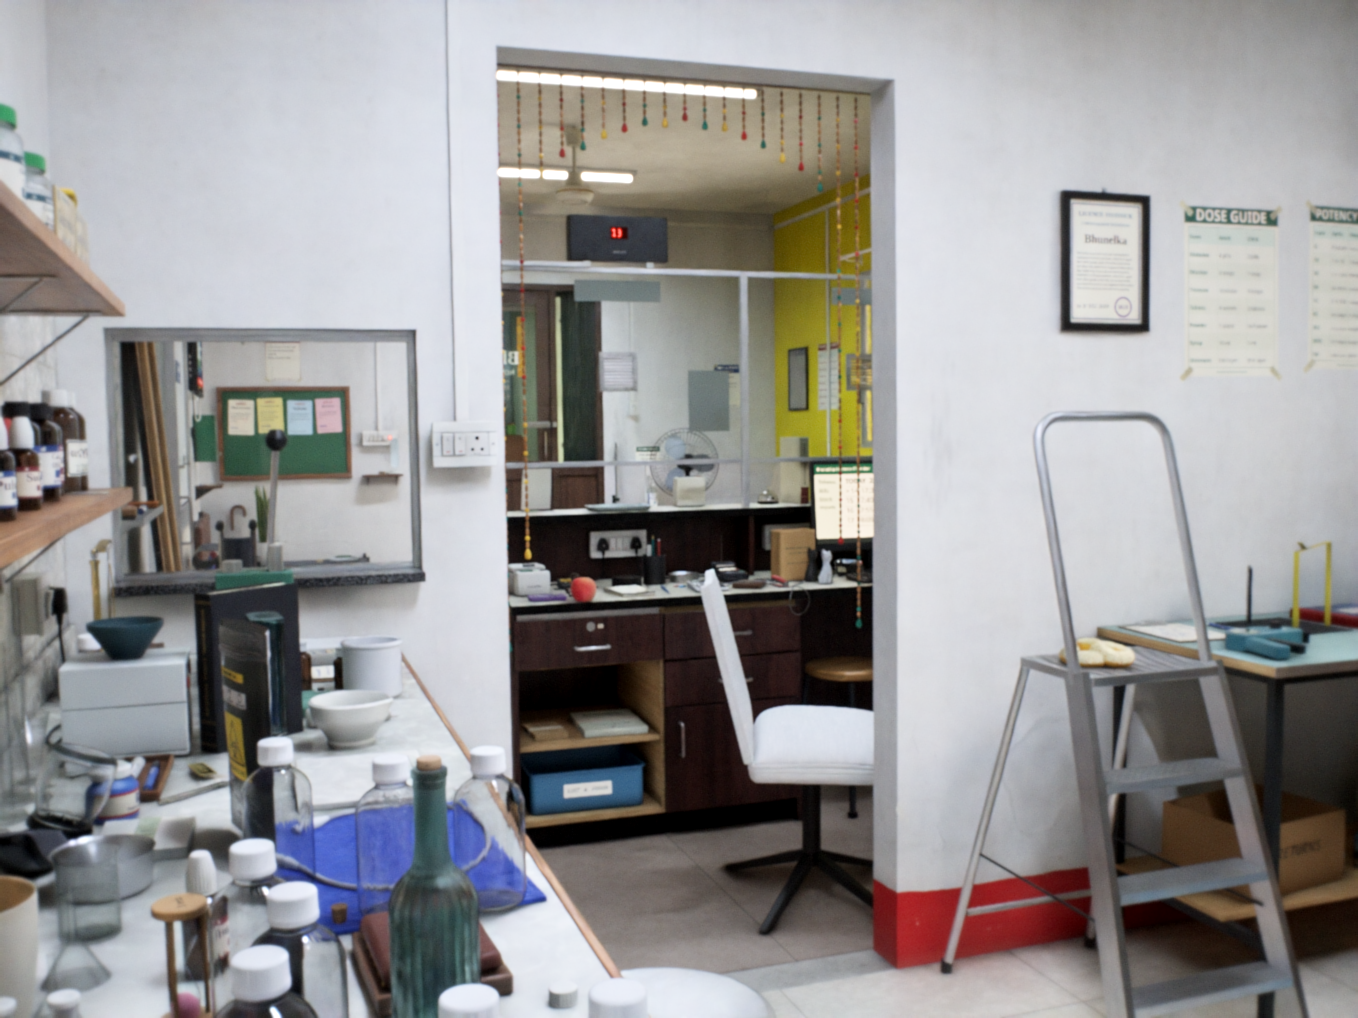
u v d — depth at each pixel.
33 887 0.838
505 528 2.573
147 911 1.082
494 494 2.561
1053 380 2.971
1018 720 2.998
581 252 4.134
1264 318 3.162
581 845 3.857
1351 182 3.230
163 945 1.009
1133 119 3.001
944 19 2.823
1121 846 3.052
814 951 3.044
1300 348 3.206
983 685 2.960
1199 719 3.173
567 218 4.137
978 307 2.895
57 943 1.013
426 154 2.476
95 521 2.324
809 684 4.285
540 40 2.534
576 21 2.555
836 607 4.635
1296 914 3.202
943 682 2.925
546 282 8.272
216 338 2.418
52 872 1.181
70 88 2.264
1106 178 2.986
